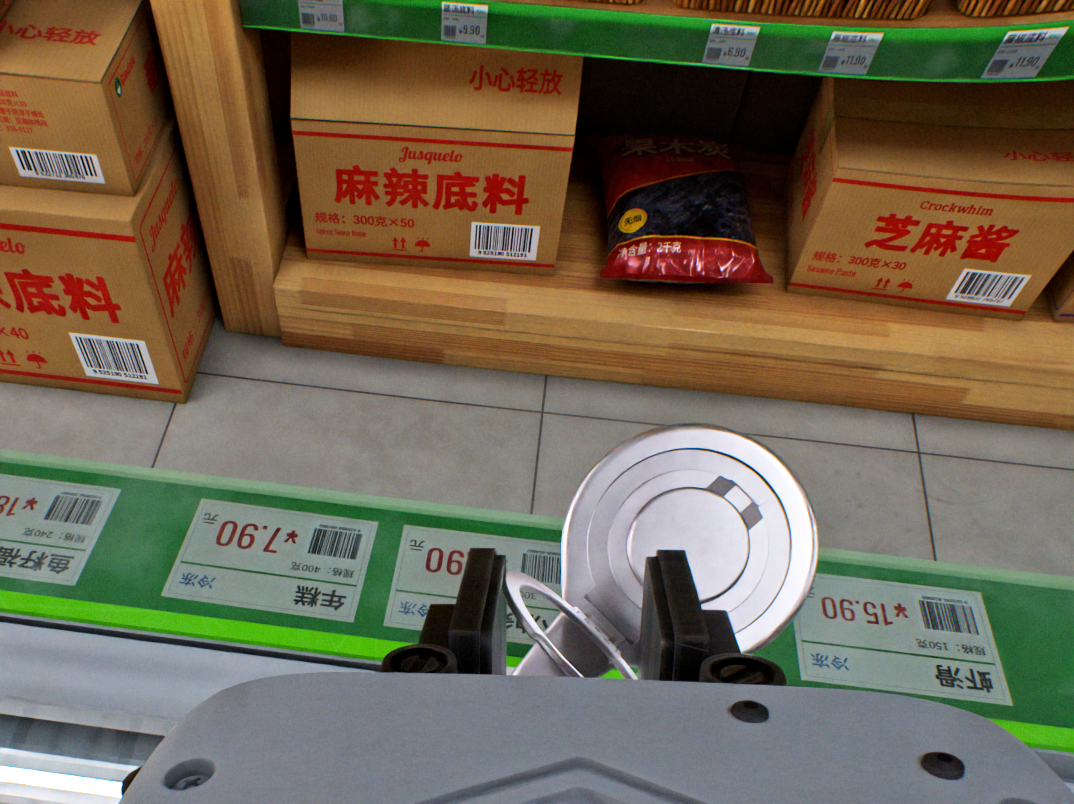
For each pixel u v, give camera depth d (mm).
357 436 1511
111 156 1218
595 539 206
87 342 1451
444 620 173
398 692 111
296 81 1304
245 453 1492
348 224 1465
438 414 1535
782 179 1639
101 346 1455
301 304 1521
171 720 354
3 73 1140
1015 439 1513
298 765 99
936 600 390
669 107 1673
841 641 376
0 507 410
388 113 1311
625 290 1497
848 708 104
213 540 401
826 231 1393
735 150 1557
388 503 1444
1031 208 1313
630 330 1470
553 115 1298
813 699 106
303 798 93
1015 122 1347
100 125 1182
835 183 1328
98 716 361
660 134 1568
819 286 1475
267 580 388
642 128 1713
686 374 1535
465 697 109
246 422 1524
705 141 1550
